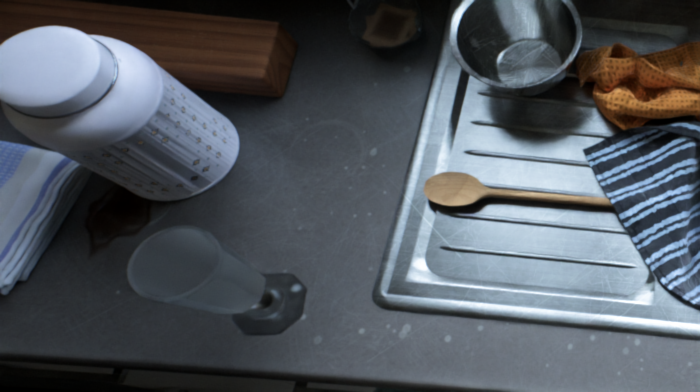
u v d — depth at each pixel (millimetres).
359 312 824
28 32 737
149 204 868
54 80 716
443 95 924
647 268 850
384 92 928
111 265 842
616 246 859
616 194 869
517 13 938
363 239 856
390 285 833
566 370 801
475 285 834
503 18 936
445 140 902
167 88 790
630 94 888
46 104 714
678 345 813
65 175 854
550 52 953
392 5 975
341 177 884
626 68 896
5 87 714
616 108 885
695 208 963
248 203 871
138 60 770
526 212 874
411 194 873
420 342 812
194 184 859
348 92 927
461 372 800
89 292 831
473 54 911
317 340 812
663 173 887
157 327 817
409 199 871
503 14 933
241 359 805
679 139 900
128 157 782
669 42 966
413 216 864
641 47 962
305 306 826
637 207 861
